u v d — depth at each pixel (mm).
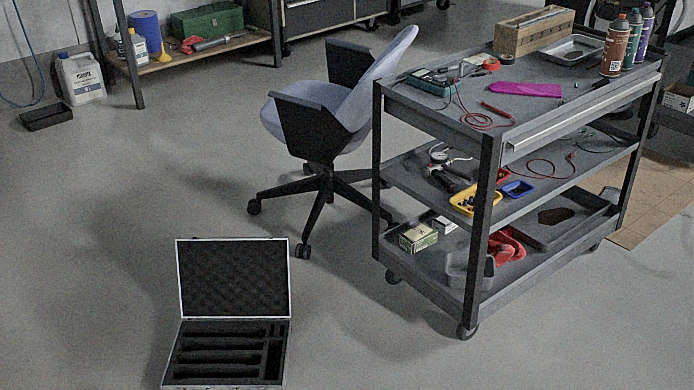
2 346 2263
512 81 2064
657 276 2503
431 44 4692
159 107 3885
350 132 2375
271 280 2252
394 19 5059
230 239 2203
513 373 2114
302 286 2496
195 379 2050
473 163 2253
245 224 2850
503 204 2036
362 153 3363
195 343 2201
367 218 2869
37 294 2489
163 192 3085
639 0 3320
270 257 2226
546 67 2155
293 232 2793
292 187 2833
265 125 2538
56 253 2703
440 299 2173
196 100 3959
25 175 3245
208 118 3746
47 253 2704
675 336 2237
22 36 3764
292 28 4357
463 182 2150
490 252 2328
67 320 2365
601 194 2950
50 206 3003
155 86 4153
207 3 4415
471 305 2040
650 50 2271
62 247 2737
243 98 3970
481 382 2086
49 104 3954
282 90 2734
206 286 2263
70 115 3748
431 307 2383
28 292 2499
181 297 2270
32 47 3825
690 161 3226
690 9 5246
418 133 3537
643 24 2084
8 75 3808
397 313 2360
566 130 1935
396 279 2473
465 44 4678
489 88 2010
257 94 4015
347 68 2793
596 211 2535
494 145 1710
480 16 5206
